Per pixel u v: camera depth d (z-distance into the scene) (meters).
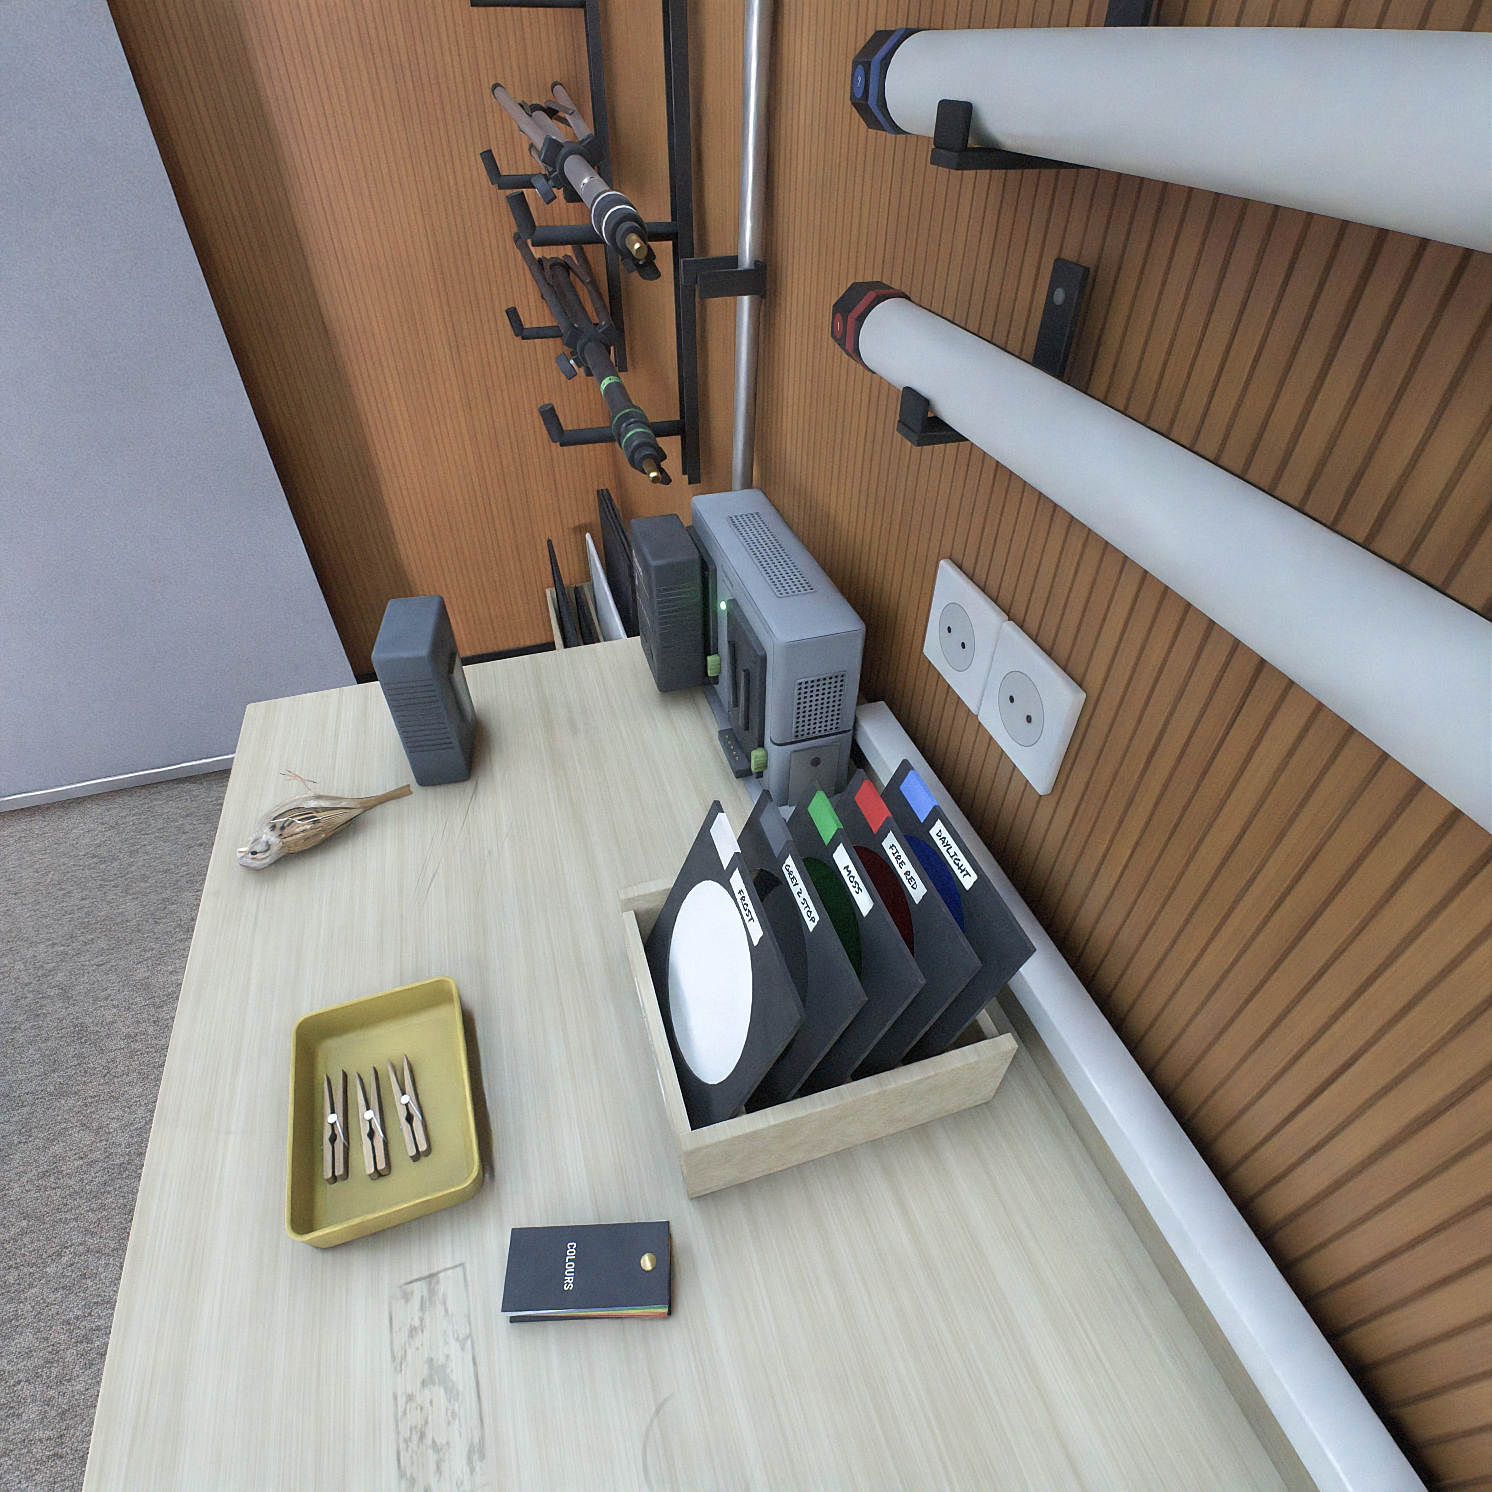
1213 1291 0.379
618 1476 0.384
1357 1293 0.353
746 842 0.536
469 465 2.000
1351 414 0.285
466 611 2.257
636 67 1.143
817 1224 0.472
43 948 1.657
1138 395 0.382
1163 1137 0.426
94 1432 0.391
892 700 0.731
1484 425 0.245
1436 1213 0.310
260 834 0.661
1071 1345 0.425
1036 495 0.473
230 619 1.783
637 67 1.137
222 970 0.601
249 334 1.680
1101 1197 0.481
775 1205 0.480
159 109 1.406
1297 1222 0.382
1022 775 0.549
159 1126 0.512
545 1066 0.546
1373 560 0.225
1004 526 0.511
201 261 1.573
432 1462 0.387
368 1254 0.458
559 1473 0.385
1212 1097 0.426
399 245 1.660
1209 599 0.261
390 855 0.687
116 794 2.004
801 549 0.709
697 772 0.764
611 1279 0.429
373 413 1.857
